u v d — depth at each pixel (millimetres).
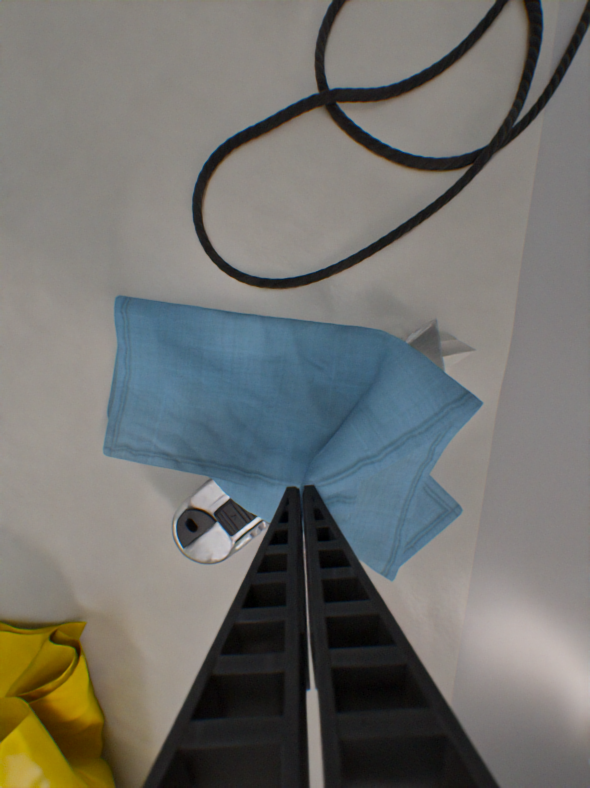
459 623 157
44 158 166
